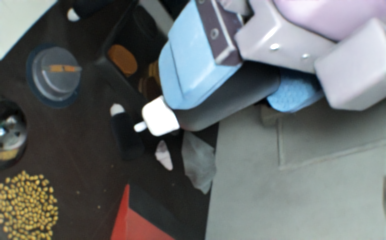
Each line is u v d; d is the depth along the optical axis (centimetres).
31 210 27.0
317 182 55.4
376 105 58.6
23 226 25.1
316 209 51.5
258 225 56.0
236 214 60.6
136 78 51.3
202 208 60.7
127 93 45.7
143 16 55.6
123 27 51.2
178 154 58.1
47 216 28.7
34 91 30.9
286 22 8.6
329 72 10.1
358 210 46.2
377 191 46.3
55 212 29.6
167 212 49.4
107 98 43.7
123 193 41.4
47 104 32.5
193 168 58.4
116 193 40.1
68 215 31.5
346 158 55.0
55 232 28.9
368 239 41.4
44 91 32.4
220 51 10.4
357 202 47.4
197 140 61.1
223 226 60.2
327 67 10.2
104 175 39.0
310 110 69.2
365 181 49.2
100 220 35.8
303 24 8.4
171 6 181.2
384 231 40.4
